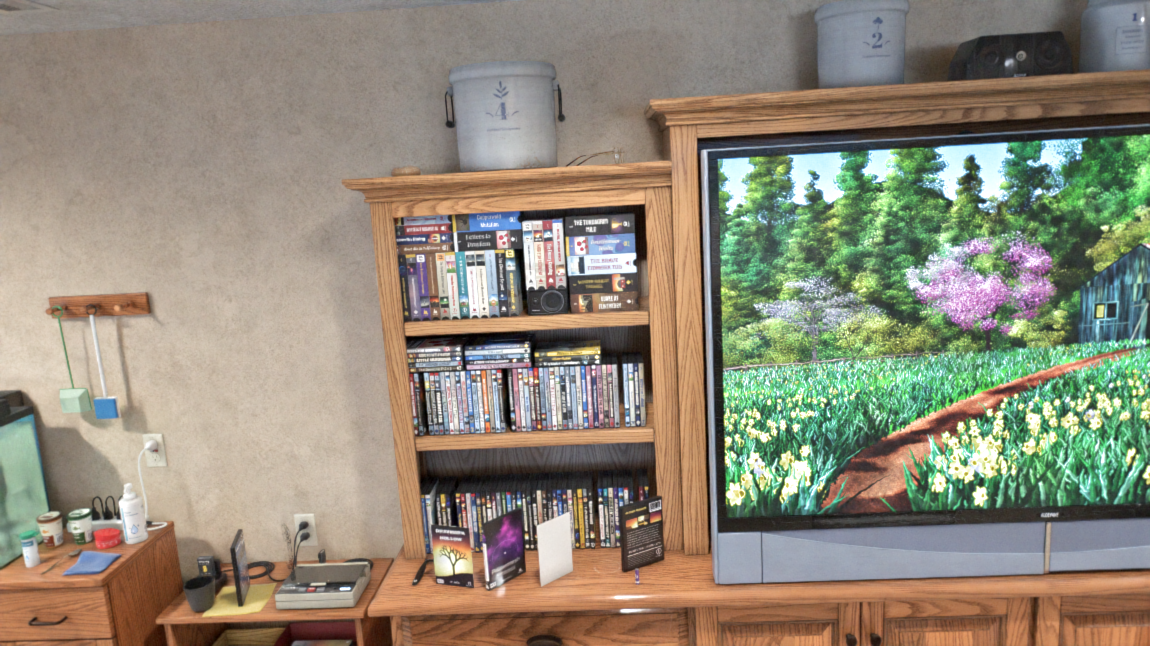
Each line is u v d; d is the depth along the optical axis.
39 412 2.592
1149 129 1.832
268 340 2.518
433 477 2.439
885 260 1.915
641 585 2.102
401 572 2.245
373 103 2.374
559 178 2.072
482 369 2.240
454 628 2.122
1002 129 2.301
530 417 2.258
